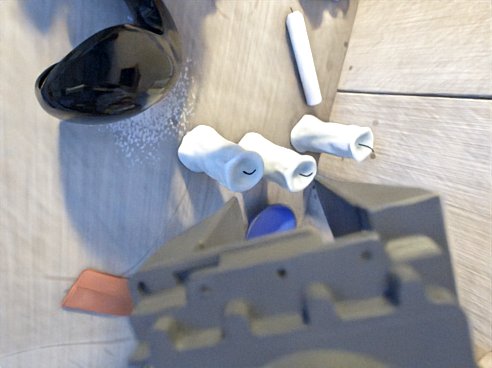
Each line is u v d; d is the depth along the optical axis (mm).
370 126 425
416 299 60
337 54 441
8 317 300
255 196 439
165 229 370
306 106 440
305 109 440
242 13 337
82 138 286
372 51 423
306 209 519
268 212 446
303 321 65
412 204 79
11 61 239
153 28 251
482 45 314
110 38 194
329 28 416
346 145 363
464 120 328
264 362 66
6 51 235
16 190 269
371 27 424
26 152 264
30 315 311
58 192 289
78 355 358
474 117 320
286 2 364
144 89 220
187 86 328
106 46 193
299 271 67
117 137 303
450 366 62
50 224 294
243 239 151
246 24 344
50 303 319
